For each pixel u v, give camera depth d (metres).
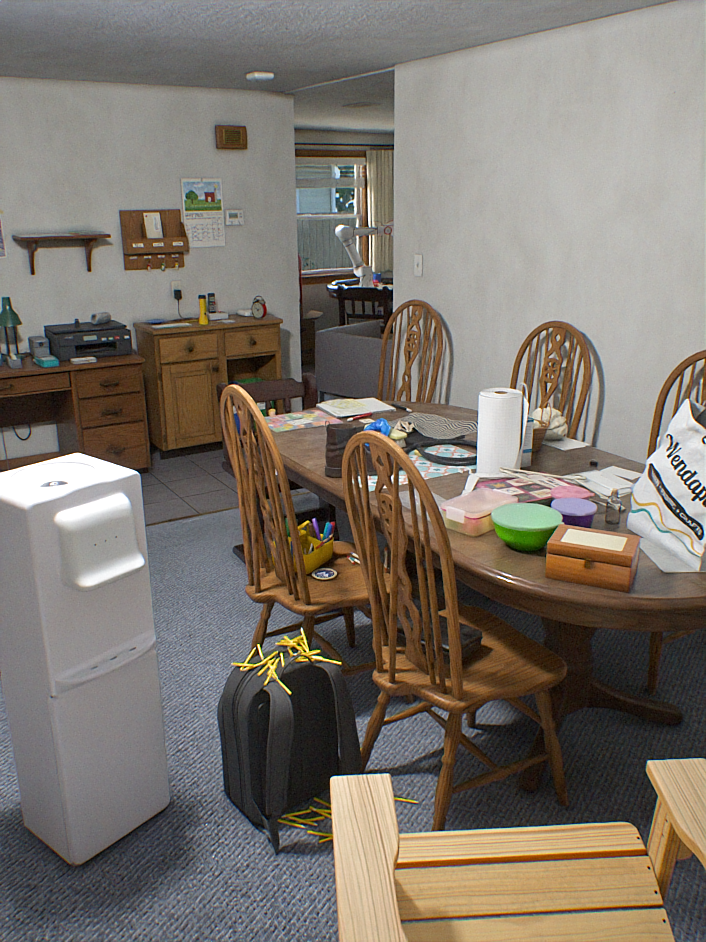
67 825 2.168
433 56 4.215
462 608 2.593
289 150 5.783
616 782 2.505
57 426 5.399
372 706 2.884
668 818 1.601
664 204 3.217
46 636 1.990
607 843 1.714
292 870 2.195
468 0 2.973
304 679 2.319
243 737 2.271
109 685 2.158
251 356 5.618
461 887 1.644
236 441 2.631
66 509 1.954
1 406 5.192
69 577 1.957
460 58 4.049
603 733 2.729
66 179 5.107
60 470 2.152
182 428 5.483
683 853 1.634
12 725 2.237
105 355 5.038
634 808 2.400
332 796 1.573
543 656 2.329
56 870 2.206
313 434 3.344
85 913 2.074
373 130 8.523
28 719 2.162
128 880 2.171
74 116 5.038
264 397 3.953
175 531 4.387
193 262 5.645
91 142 5.124
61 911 2.081
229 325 5.452
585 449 3.114
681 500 2.153
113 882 2.165
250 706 2.237
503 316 4.098
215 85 5.279
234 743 2.332
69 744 2.102
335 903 2.093
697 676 3.040
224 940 1.994
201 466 5.421
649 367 3.406
